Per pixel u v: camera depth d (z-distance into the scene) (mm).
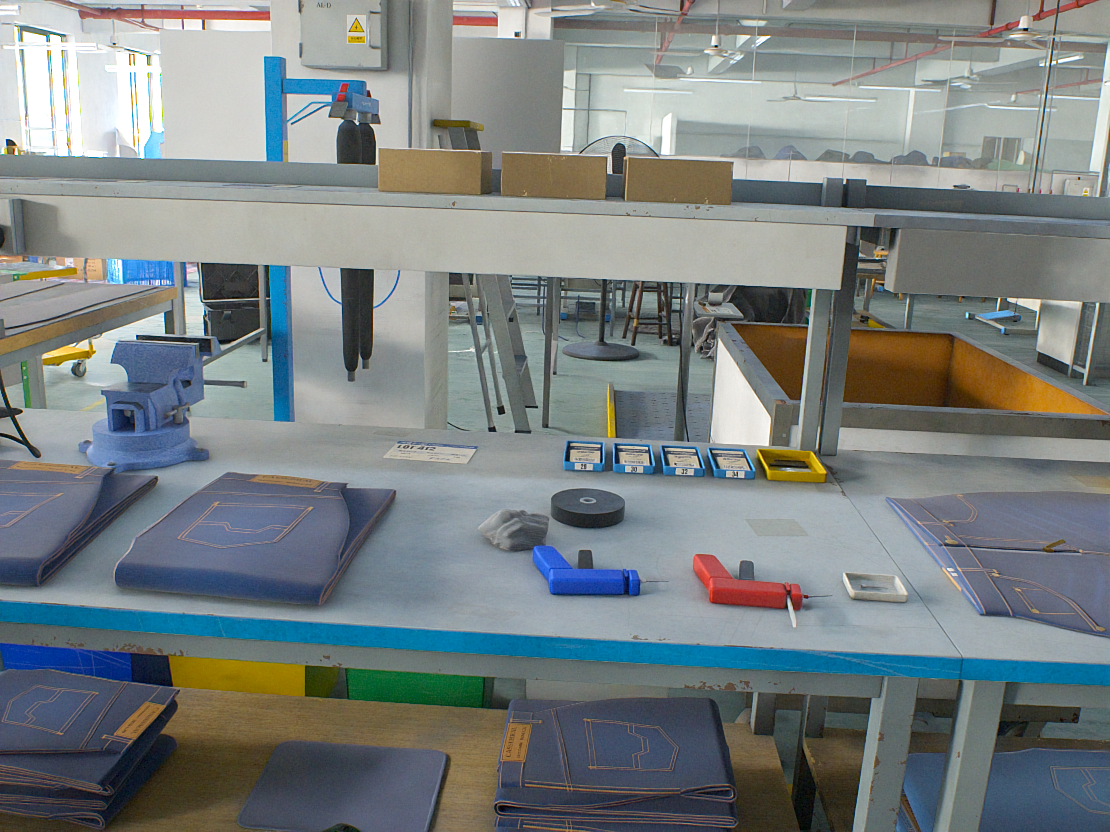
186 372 1743
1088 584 1232
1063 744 1890
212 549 1179
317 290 3827
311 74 3627
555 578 1158
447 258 1520
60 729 1616
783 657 1056
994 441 1948
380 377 3900
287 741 1811
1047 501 1549
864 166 11221
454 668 1123
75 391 5203
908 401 2982
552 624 1088
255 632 1080
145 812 1597
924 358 2947
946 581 1241
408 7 3552
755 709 1887
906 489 1600
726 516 1446
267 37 4426
